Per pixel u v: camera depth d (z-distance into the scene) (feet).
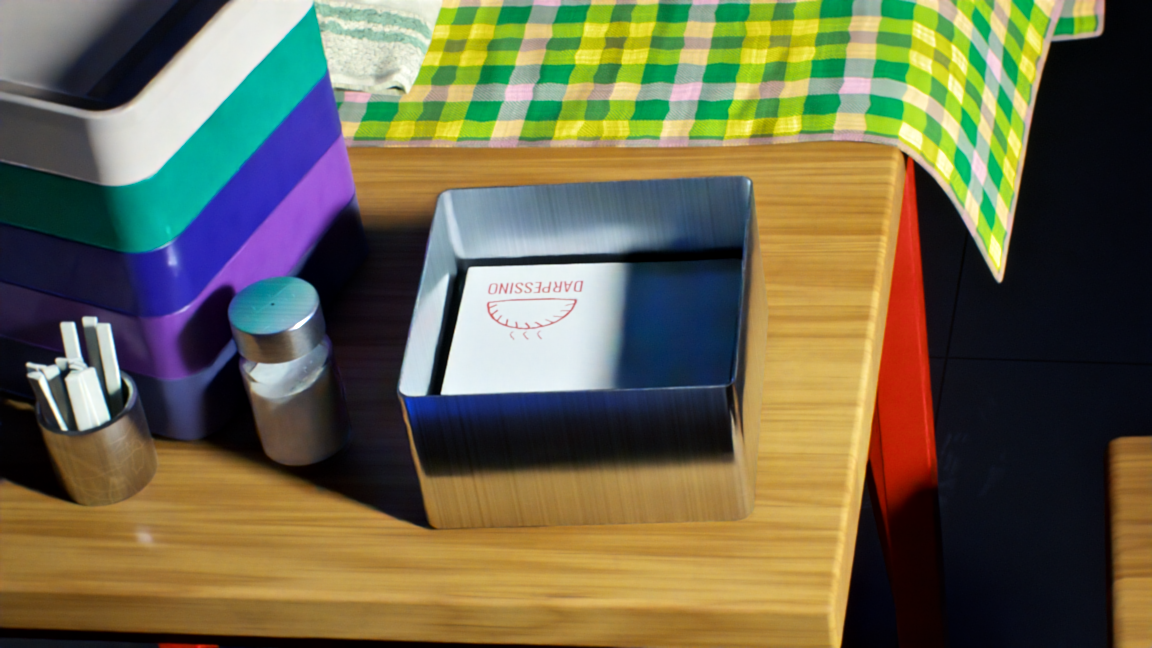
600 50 4.952
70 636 4.386
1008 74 5.080
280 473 4.278
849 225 4.535
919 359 5.995
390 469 4.255
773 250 4.514
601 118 4.811
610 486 4.060
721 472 4.024
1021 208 9.996
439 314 4.272
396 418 4.336
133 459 4.248
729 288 4.274
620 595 4.009
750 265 4.166
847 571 4.061
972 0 5.051
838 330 4.357
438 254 4.281
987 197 4.856
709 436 3.984
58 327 4.304
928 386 6.121
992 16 5.096
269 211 4.330
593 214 4.323
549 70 4.927
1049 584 8.687
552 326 4.261
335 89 4.958
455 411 3.997
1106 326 9.499
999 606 8.647
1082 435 9.138
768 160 4.681
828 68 4.823
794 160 4.673
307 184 4.406
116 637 4.370
